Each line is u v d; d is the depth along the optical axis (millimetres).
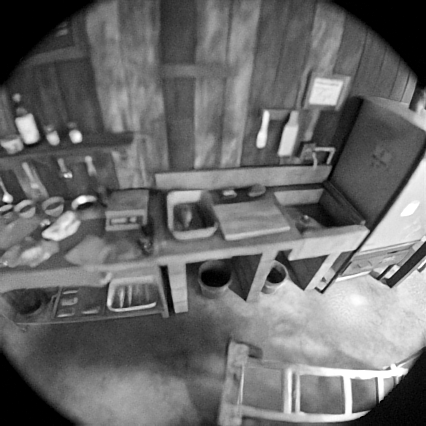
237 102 1191
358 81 1201
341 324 1676
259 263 1424
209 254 1145
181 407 1240
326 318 1715
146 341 1533
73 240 1157
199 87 1102
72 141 1073
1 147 1013
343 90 1208
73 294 1613
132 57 946
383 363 1425
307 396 1297
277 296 1855
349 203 1446
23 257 1038
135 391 1287
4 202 1307
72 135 1020
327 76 1137
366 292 1898
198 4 841
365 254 1522
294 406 1254
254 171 1486
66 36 801
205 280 1922
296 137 1412
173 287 1424
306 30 976
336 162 1571
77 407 1159
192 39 941
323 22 950
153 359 1446
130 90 1047
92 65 929
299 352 1517
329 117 1347
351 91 1242
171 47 949
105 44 881
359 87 1229
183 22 884
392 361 1427
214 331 1618
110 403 1215
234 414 1024
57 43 810
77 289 1627
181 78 1055
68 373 1312
